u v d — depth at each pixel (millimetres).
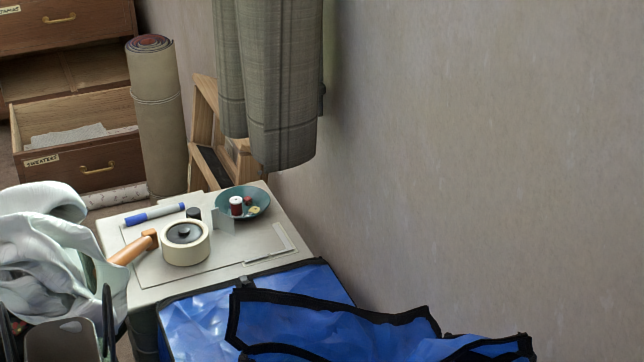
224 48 1420
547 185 932
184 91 2897
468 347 794
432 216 1234
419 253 1311
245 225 1724
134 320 1563
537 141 931
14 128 2917
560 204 917
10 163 3074
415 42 1155
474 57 1016
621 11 758
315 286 1546
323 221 1742
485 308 1143
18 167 2756
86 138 3004
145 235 1631
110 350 1067
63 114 3159
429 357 808
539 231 970
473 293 1167
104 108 3206
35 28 3025
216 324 1469
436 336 1010
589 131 840
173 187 2564
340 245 1673
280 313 906
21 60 3502
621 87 781
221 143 2326
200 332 1449
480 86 1018
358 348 943
